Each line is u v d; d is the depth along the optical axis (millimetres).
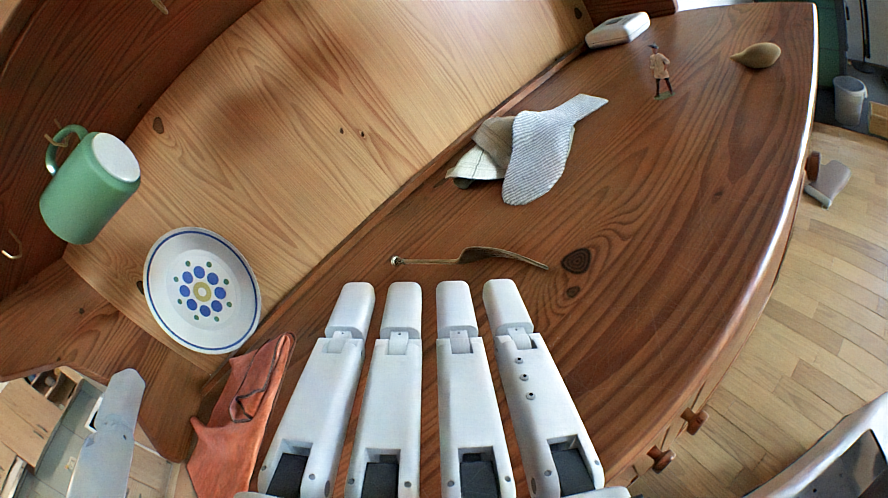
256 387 276
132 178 180
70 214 137
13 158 95
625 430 95
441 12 402
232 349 418
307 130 402
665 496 453
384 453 54
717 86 180
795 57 122
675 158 170
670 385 94
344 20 358
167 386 358
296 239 454
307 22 340
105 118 209
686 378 91
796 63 119
